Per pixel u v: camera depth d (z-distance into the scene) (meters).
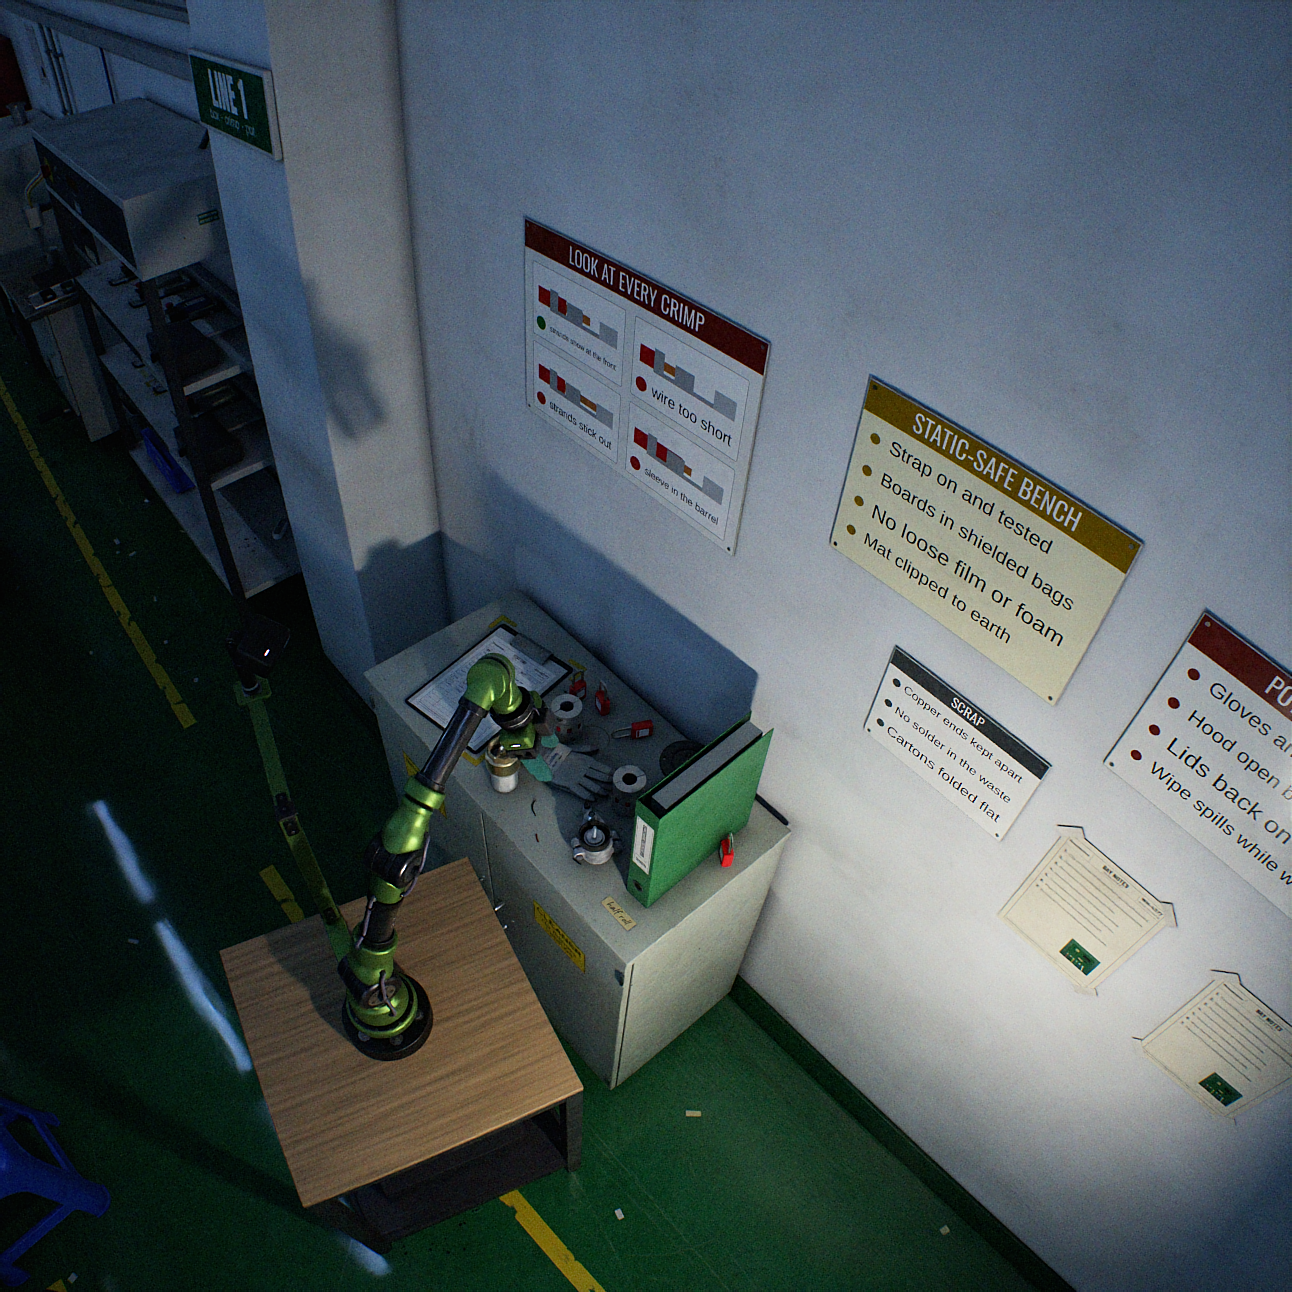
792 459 1.385
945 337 1.068
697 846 1.719
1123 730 1.134
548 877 1.764
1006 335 1.000
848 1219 2.128
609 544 1.907
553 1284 2.002
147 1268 1.924
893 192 1.013
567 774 1.905
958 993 1.703
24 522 3.791
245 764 2.994
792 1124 2.303
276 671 3.272
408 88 1.633
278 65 1.460
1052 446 1.027
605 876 1.772
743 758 1.608
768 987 2.351
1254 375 0.788
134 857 2.724
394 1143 1.536
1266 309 0.745
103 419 4.021
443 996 1.737
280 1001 1.702
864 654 1.472
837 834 1.775
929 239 1.011
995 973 1.584
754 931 2.254
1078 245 0.871
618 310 1.511
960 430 1.117
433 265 1.897
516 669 2.107
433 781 1.340
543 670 2.109
